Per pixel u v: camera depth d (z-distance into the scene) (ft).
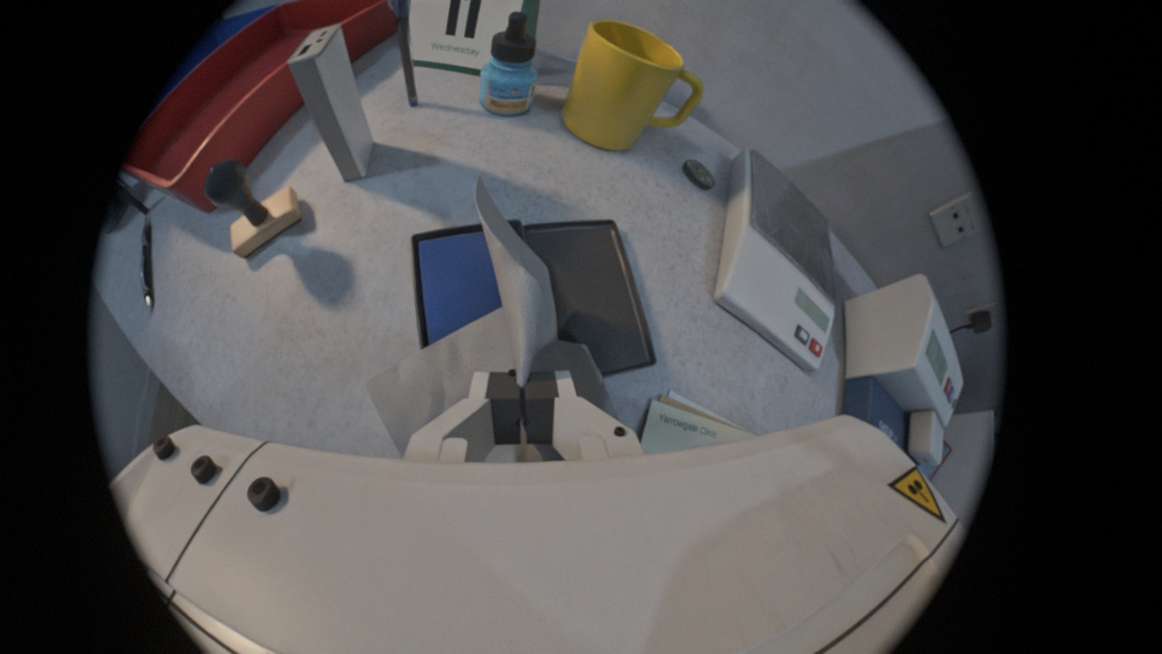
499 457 0.539
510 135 0.717
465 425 0.234
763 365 0.738
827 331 0.718
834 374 0.827
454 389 0.508
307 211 0.562
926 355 0.515
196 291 0.450
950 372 0.548
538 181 0.699
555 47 0.869
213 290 0.467
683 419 0.633
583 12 0.690
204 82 0.429
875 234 0.903
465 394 0.511
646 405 0.638
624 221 0.726
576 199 0.710
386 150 0.636
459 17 0.571
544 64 0.830
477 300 0.561
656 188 0.780
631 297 0.670
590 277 0.659
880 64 0.314
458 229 0.579
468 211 0.644
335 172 0.595
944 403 0.585
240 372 0.460
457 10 0.549
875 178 0.689
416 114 0.677
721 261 0.735
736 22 0.519
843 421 0.178
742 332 0.741
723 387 0.692
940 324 0.492
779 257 0.687
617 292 0.666
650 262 0.716
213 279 0.470
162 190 0.378
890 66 0.290
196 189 0.385
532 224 0.636
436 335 0.532
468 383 0.516
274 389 0.477
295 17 0.584
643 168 0.788
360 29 0.579
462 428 0.231
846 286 0.973
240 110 0.391
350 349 0.534
